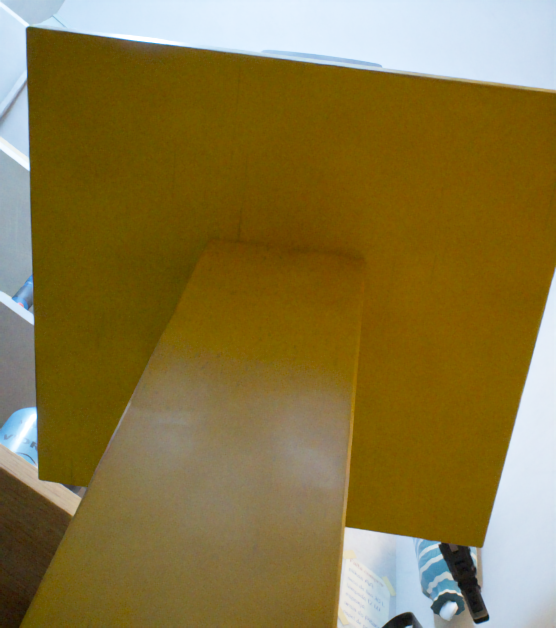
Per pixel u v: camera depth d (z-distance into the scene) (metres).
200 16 2.250
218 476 0.364
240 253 0.556
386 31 2.217
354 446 0.633
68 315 0.611
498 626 1.492
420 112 0.524
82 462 0.665
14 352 1.168
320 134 0.537
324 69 0.520
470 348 0.589
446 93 0.518
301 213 0.560
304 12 2.218
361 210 0.555
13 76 1.710
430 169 0.539
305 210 0.559
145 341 0.613
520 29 2.180
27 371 1.179
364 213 0.556
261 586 0.313
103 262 0.590
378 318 0.586
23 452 0.920
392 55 2.240
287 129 0.538
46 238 0.587
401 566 1.869
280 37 2.251
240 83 0.529
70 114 0.548
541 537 1.551
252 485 0.361
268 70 0.523
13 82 1.715
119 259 0.588
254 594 0.309
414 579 1.796
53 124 0.552
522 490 1.688
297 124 0.536
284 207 0.560
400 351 0.595
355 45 2.240
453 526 0.654
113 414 0.643
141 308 0.602
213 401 0.410
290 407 0.412
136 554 0.321
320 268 0.548
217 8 2.237
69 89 0.542
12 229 1.449
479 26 2.188
